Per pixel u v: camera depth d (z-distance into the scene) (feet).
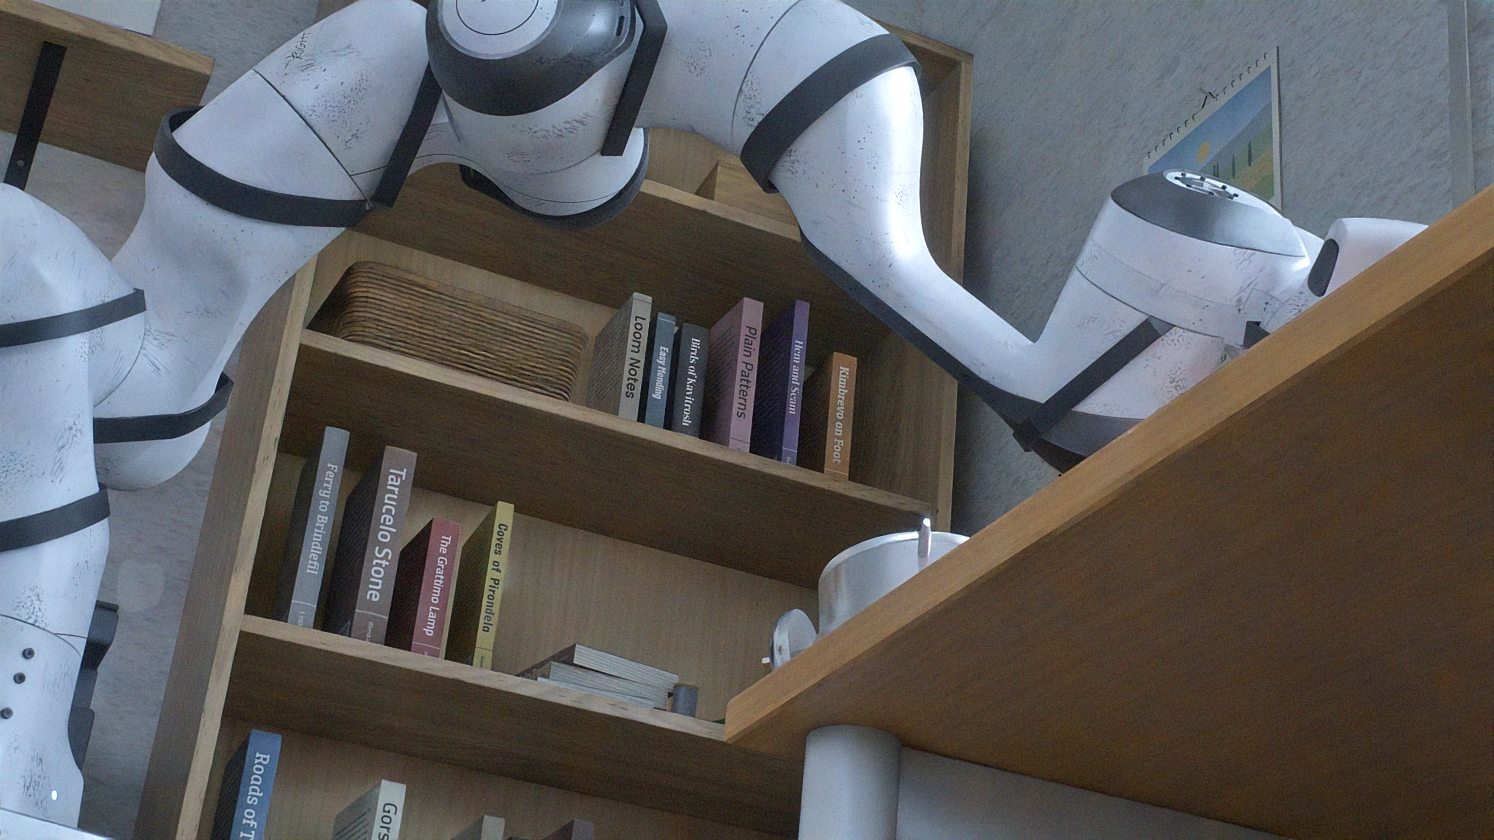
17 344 3.983
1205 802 3.772
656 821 8.074
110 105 7.949
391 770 7.724
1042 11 9.133
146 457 4.432
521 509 8.287
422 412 7.627
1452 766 3.506
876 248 4.174
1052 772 3.699
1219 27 7.712
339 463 7.431
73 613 4.019
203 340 4.349
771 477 7.855
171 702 7.282
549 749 7.564
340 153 4.285
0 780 3.789
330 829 7.550
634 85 4.229
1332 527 2.761
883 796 3.534
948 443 8.156
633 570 8.443
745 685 8.453
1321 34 7.080
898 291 4.173
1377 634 3.054
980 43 9.649
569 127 4.215
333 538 7.973
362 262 7.504
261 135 4.247
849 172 4.139
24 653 3.896
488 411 7.577
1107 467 2.750
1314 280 3.799
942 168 8.826
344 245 8.466
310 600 7.195
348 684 7.141
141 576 7.729
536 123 4.173
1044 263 8.485
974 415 8.696
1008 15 9.448
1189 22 7.925
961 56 8.957
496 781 7.872
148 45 7.671
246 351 7.967
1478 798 3.633
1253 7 7.530
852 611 3.530
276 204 4.240
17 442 4.008
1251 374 2.503
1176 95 7.868
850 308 8.706
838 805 3.507
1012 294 8.673
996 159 9.161
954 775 3.654
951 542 3.589
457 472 8.042
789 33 4.152
